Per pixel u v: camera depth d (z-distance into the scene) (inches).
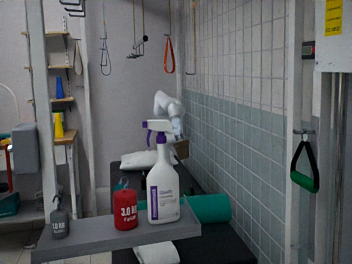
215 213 68.38
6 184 39.15
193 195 75.64
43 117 38.74
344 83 30.64
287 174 49.39
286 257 51.01
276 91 57.41
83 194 127.05
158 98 90.92
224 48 81.67
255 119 66.37
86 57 115.57
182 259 56.30
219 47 85.26
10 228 121.53
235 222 80.70
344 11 29.33
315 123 37.00
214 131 93.26
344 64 29.69
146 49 126.21
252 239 71.08
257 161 66.51
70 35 118.84
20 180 120.70
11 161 101.10
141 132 129.71
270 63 58.98
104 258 102.53
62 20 117.57
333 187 37.44
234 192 80.27
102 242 34.34
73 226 39.36
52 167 39.69
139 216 41.30
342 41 29.78
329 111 36.56
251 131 63.00
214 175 87.91
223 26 81.52
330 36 31.34
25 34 110.46
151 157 105.85
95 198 122.50
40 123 38.74
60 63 119.17
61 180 124.34
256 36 63.90
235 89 69.65
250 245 66.26
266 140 62.13
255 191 68.24
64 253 33.49
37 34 37.49
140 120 129.02
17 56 115.39
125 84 125.86
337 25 30.29
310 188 35.68
